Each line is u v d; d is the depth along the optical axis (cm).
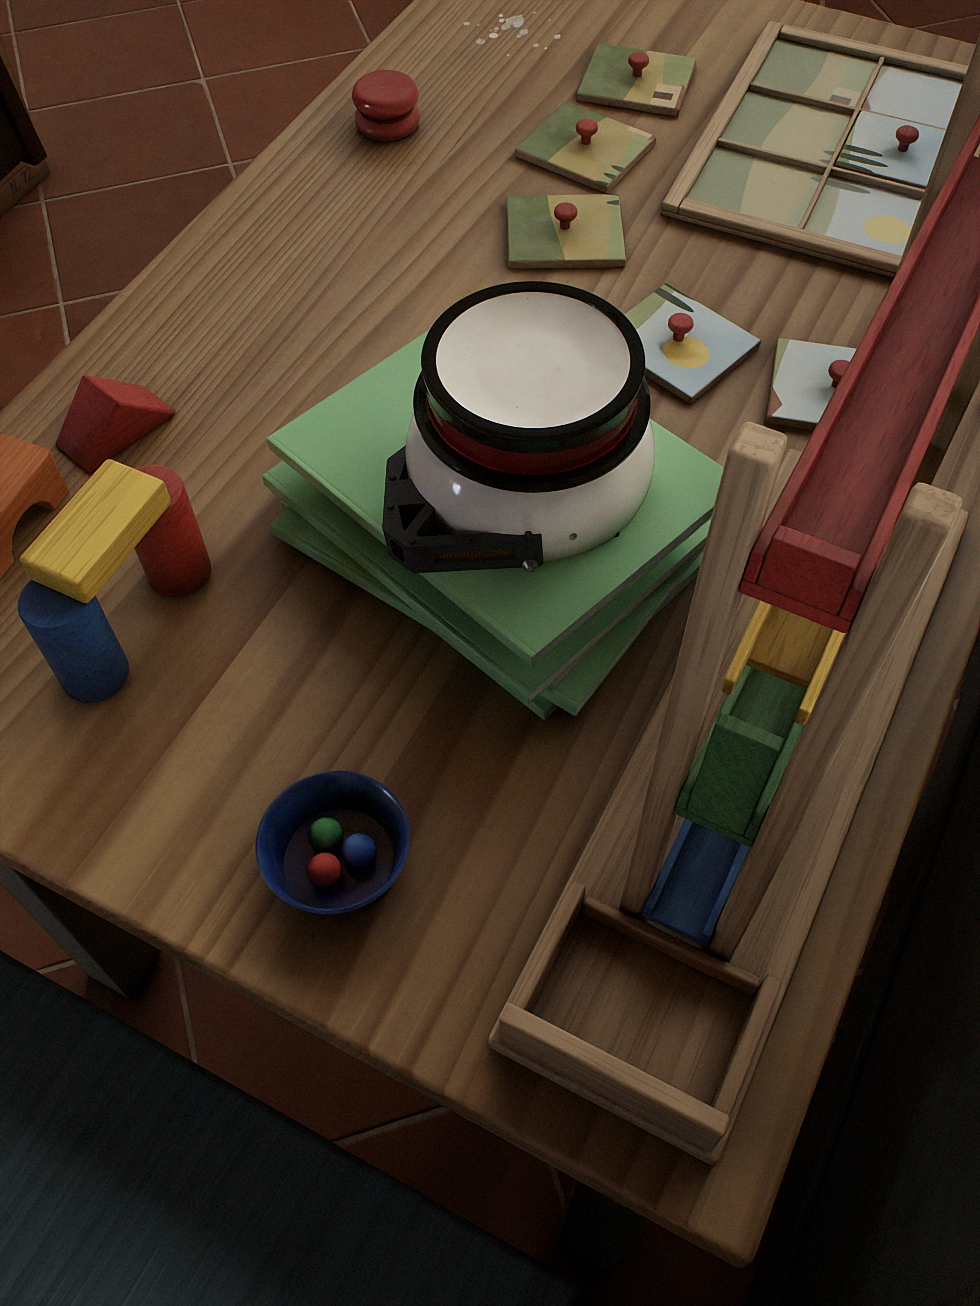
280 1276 63.5
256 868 63.3
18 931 121.9
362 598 72.8
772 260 89.1
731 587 35.3
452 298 87.3
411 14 107.9
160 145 193.6
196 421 81.0
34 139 171.5
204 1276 63.6
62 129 196.3
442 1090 57.1
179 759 66.9
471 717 68.2
